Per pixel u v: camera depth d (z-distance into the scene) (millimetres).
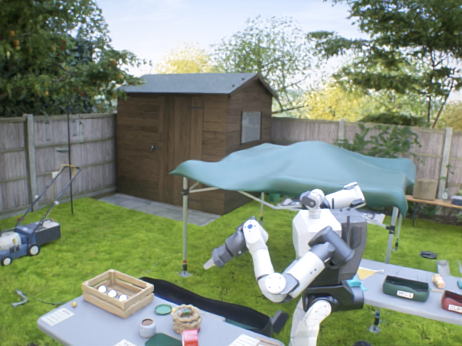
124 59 4711
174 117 6137
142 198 6787
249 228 1450
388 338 2792
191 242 4760
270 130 7240
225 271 3978
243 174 3620
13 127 5209
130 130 6681
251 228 1447
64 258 4067
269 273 1342
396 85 7278
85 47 6938
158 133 6363
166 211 6084
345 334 2854
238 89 5679
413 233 5325
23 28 4649
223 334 1769
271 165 3704
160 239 4833
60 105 6510
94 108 7130
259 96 6603
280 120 7521
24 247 4001
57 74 6289
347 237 1478
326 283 1575
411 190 6452
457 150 5968
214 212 6023
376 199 2783
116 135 7129
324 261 1332
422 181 5493
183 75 6833
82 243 4566
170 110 6158
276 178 3203
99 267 3947
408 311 2011
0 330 2668
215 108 5727
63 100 6506
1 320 2819
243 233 1480
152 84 6606
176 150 6216
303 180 3098
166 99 6166
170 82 6526
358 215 1589
